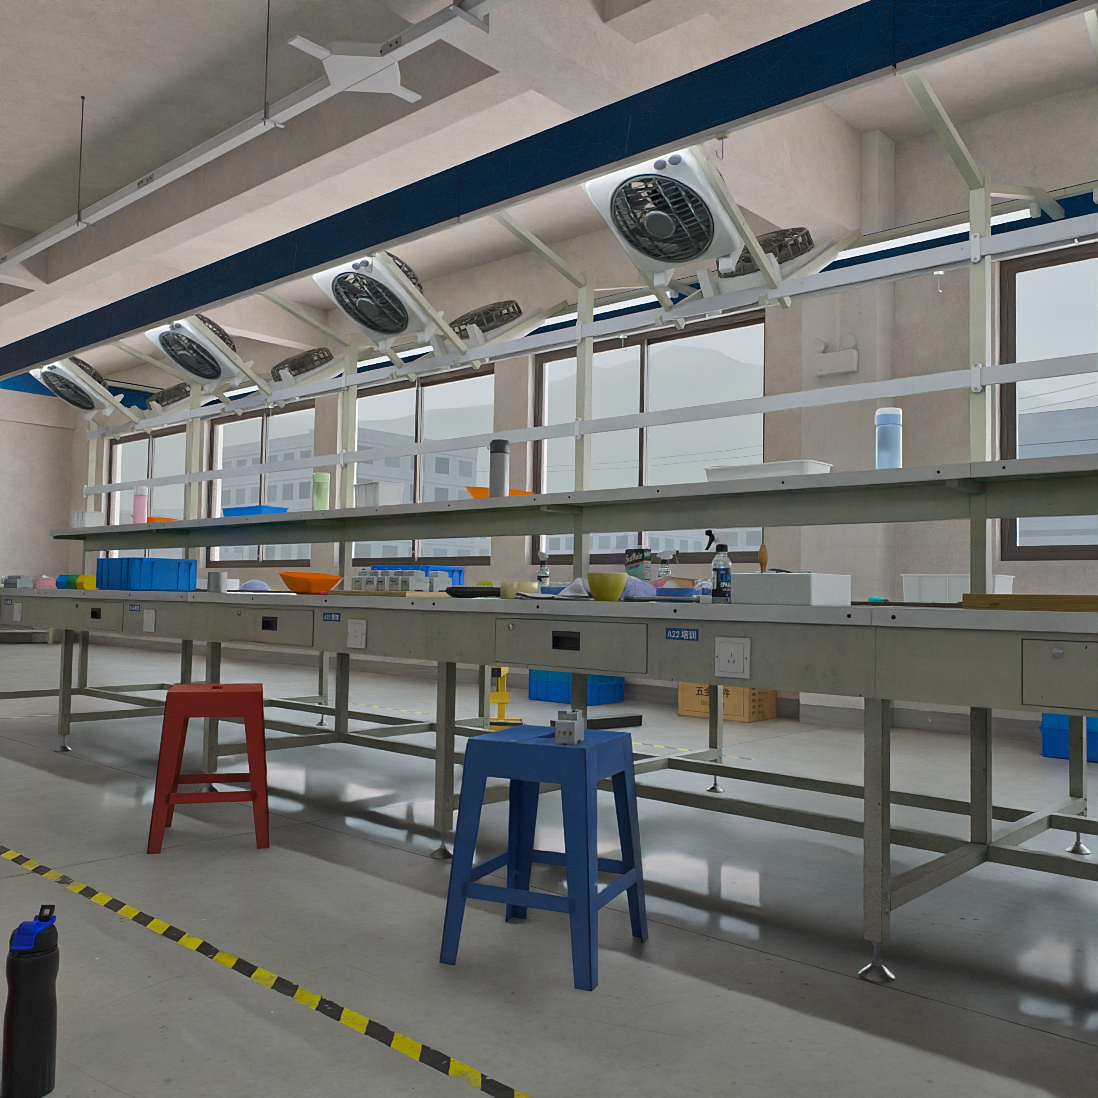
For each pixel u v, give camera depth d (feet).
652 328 13.504
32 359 16.648
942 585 10.472
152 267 29.108
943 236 10.953
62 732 15.413
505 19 12.718
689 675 7.412
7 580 17.610
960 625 6.054
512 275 27.855
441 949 6.892
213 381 15.607
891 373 20.289
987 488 8.288
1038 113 18.759
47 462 45.846
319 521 13.799
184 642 16.941
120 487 18.701
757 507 9.721
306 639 10.644
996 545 18.925
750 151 17.032
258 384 15.291
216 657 12.611
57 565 46.090
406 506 12.263
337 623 10.306
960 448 19.438
